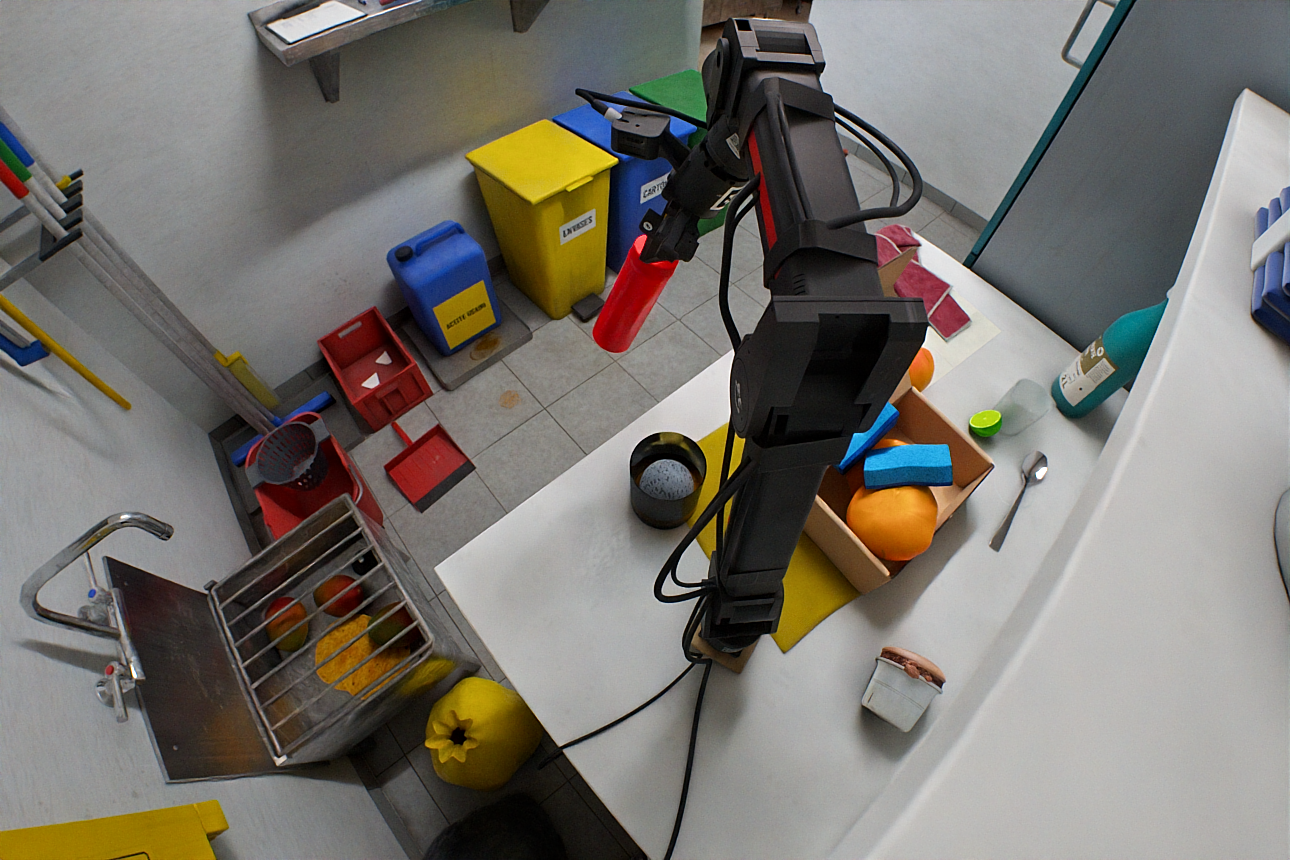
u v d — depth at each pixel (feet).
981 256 2.977
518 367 6.336
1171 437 0.527
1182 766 0.342
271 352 5.503
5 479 2.099
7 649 1.599
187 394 5.010
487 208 5.932
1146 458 0.512
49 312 3.327
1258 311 0.637
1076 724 0.372
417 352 6.470
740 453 2.363
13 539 1.961
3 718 1.399
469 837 3.077
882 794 0.404
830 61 8.142
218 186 3.935
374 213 5.286
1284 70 1.280
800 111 0.947
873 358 0.995
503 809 3.405
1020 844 0.327
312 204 4.714
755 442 1.023
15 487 2.149
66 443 2.812
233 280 4.624
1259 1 1.221
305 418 4.823
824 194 0.887
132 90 2.955
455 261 5.334
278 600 3.845
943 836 0.336
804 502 1.208
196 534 3.944
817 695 1.830
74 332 3.603
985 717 0.383
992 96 6.447
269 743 2.940
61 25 2.351
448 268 5.321
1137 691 0.381
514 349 6.439
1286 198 0.721
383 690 3.171
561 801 3.989
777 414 0.984
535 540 2.154
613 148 1.448
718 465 2.331
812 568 2.086
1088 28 4.915
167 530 2.002
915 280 2.950
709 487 2.276
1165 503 0.481
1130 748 0.356
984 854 0.326
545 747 4.221
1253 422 0.540
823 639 1.940
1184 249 1.982
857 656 1.901
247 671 3.277
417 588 4.132
